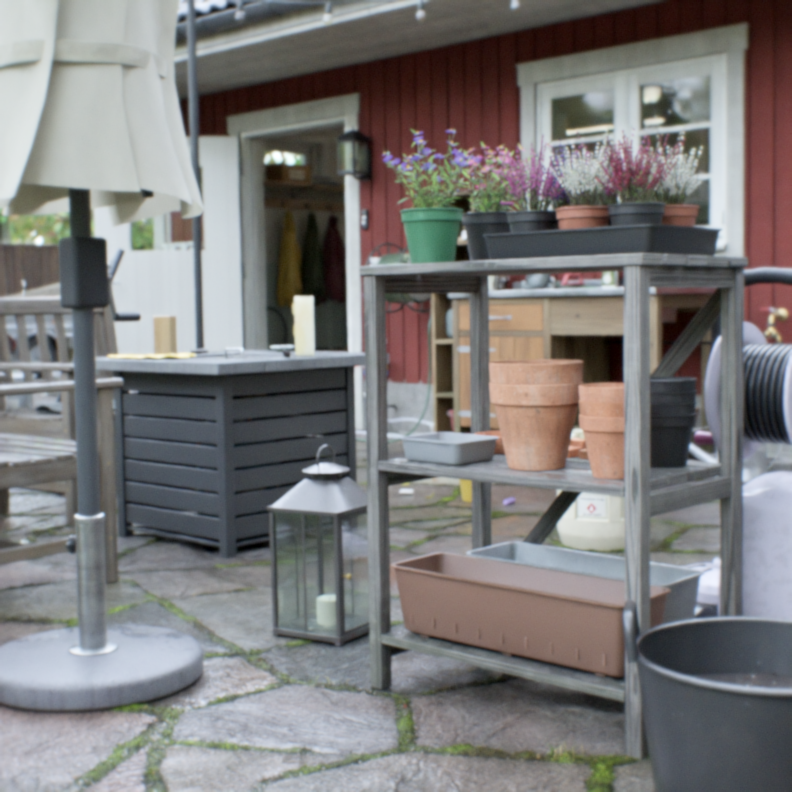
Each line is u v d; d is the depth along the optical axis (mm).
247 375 4129
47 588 3696
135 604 3456
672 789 1855
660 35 6505
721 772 1773
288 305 10285
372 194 8013
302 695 2638
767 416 2503
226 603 3469
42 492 5604
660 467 2450
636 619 2003
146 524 4394
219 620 3282
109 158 2527
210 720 2485
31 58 2499
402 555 4083
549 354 6395
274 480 4234
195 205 2843
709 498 2395
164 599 3526
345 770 2207
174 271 8802
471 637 2528
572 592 2533
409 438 2614
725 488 2441
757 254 6207
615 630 2283
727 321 2447
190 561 4045
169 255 8793
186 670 2687
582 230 2312
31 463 3522
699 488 2365
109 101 2536
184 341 8839
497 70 7249
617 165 2344
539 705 2543
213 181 8774
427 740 2350
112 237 8764
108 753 2314
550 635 2388
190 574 3850
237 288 8833
